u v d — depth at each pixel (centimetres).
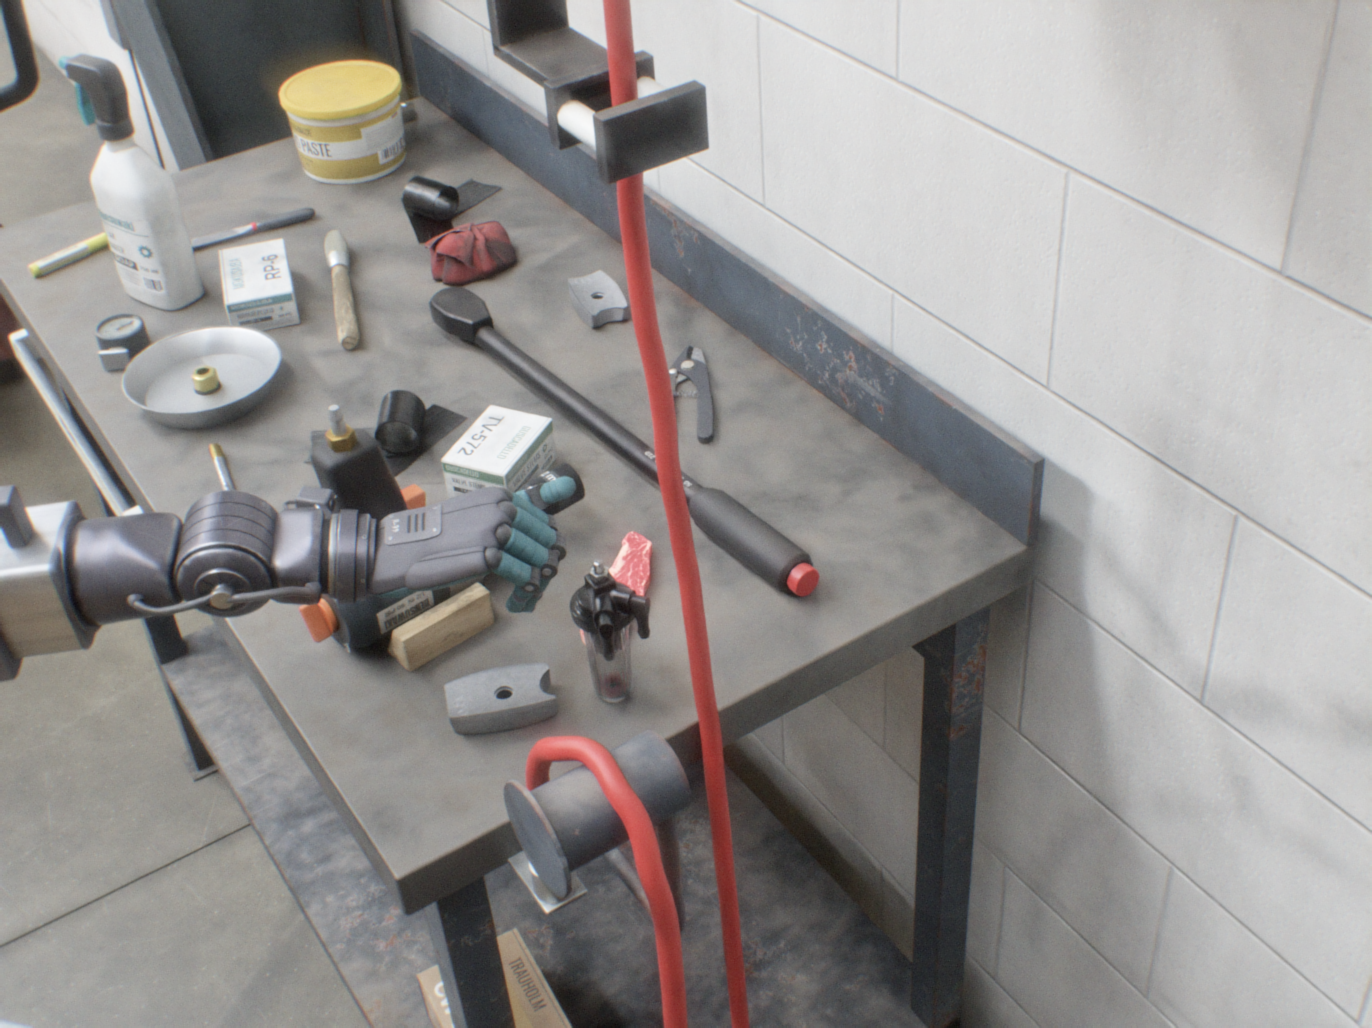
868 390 149.8
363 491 124.8
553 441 150.1
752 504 144.7
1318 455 113.0
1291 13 100.9
